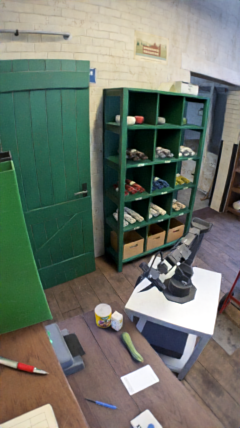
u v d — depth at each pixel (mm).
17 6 1108
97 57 1593
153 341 1352
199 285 1248
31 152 1477
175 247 941
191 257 1137
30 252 291
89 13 1363
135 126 1700
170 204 2388
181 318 1041
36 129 1425
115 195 2077
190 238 990
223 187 3544
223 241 2964
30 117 1362
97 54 1579
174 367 1266
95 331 955
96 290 2143
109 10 1419
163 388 711
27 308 331
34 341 327
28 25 1206
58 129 1518
